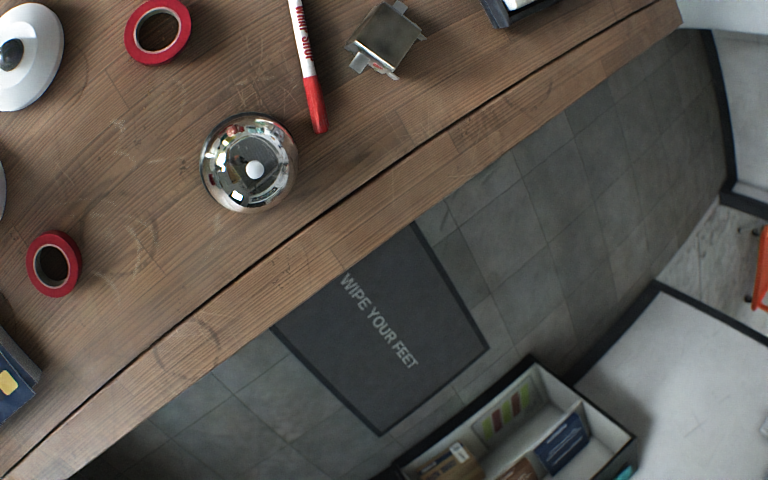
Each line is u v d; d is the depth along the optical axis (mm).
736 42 1619
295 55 353
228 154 316
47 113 281
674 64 1803
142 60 292
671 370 1712
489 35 411
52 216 310
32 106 272
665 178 1995
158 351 386
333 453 1693
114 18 280
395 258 1510
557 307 1908
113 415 384
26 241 304
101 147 313
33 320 324
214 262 384
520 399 1905
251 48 337
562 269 1845
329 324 1495
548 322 1915
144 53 291
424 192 440
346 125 390
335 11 352
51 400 351
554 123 1597
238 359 1416
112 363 370
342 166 401
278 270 409
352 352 1563
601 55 473
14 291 309
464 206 1554
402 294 1564
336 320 1500
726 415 1333
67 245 311
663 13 498
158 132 330
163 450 1408
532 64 440
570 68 460
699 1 1367
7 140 269
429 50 395
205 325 398
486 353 1819
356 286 1488
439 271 1595
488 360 1838
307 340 1483
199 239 372
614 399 1806
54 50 254
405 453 1830
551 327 1935
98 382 369
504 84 435
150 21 295
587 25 452
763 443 1092
